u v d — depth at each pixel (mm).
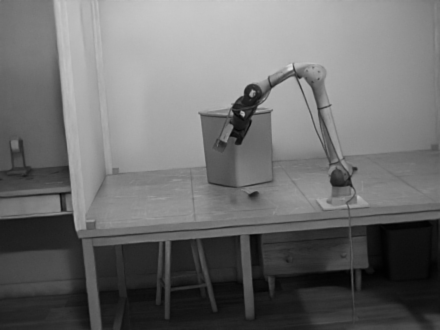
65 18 2651
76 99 2996
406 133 3921
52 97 4603
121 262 3914
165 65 3826
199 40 3815
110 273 4768
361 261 4373
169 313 4217
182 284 4782
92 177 3311
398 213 2805
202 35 3812
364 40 3846
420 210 2796
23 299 4721
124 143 3874
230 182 3341
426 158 3687
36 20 4535
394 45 3855
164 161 3894
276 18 3814
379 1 3821
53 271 4754
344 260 4368
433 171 3361
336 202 2816
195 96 3854
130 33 3798
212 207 2975
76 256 4746
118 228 2763
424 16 3840
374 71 3870
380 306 4181
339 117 3896
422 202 2806
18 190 3971
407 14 3835
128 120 3858
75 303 4586
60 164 4661
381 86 3882
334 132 2826
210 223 2773
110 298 4634
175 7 3788
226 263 4784
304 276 4787
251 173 3339
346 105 3889
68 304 4576
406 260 4541
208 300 4480
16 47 4553
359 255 4367
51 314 4423
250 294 4103
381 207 2789
